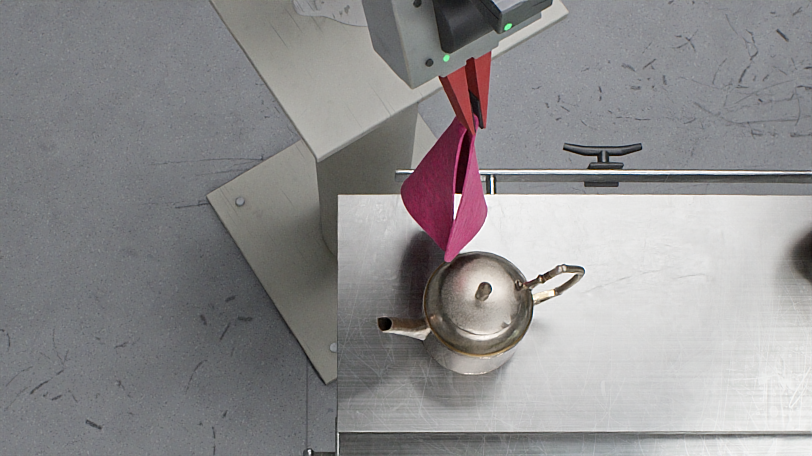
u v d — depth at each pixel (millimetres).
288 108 1160
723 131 2077
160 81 2122
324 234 1979
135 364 1996
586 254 1149
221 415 1972
